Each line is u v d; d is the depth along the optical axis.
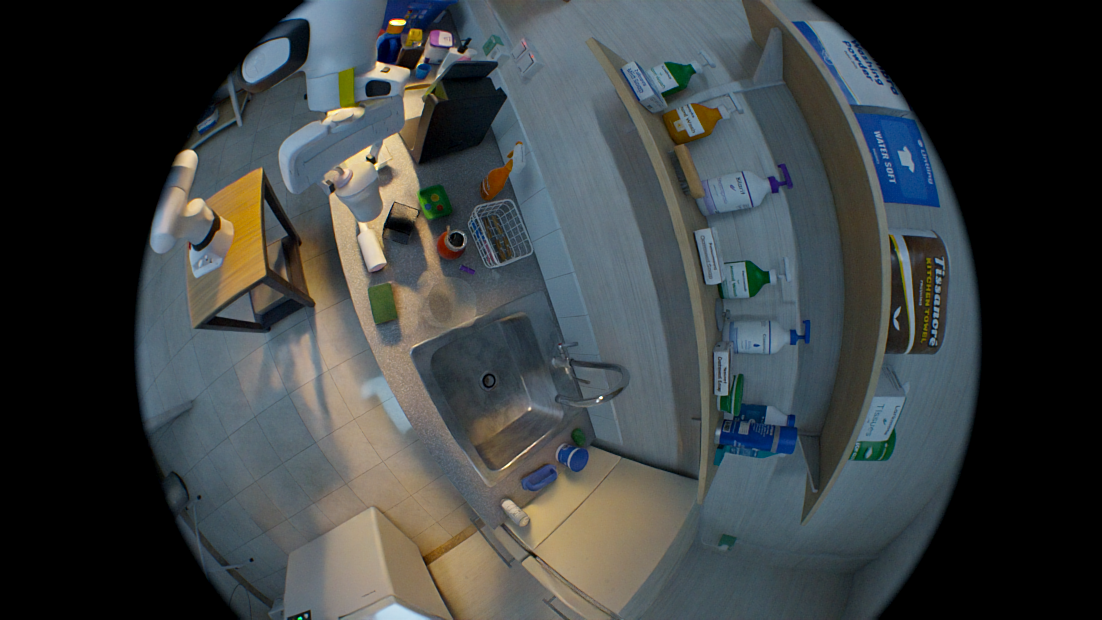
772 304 0.397
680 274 0.538
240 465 0.411
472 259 0.690
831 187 0.182
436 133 0.451
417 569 0.865
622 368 0.668
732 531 0.691
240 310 0.529
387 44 0.212
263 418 0.627
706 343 0.355
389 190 0.495
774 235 0.336
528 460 0.831
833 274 0.261
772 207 0.312
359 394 1.102
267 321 0.620
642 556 0.504
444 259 0.632
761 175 0.295
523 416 1.033
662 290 0.593
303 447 0.804
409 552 0.973
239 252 0.243
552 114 0.531
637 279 0.632
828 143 0.119
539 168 0.670
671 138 0.330
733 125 0.274
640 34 0.232
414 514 1.243
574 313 0.844
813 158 0.188
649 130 0.257
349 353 1.069
